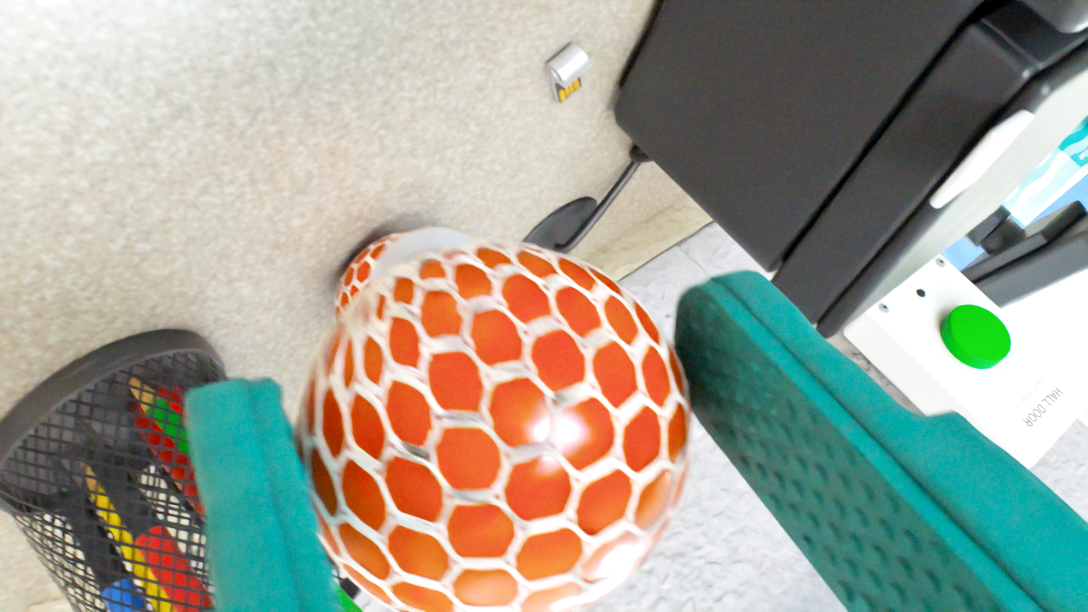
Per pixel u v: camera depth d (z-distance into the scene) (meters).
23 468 0.347
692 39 0.400
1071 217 0.796
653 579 0.503
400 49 0.320
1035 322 2.803
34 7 0.219
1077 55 0.329
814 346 0.143
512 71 0.377
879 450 0.126
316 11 0.280
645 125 0.436
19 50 0.225
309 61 0.294
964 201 0.370
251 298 0.372
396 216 0.400
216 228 0.325
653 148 0.438
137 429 0.319
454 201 0.425
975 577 0.110
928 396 0.567
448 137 0.382
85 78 0.243
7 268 0.273
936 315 0.579
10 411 0.322
